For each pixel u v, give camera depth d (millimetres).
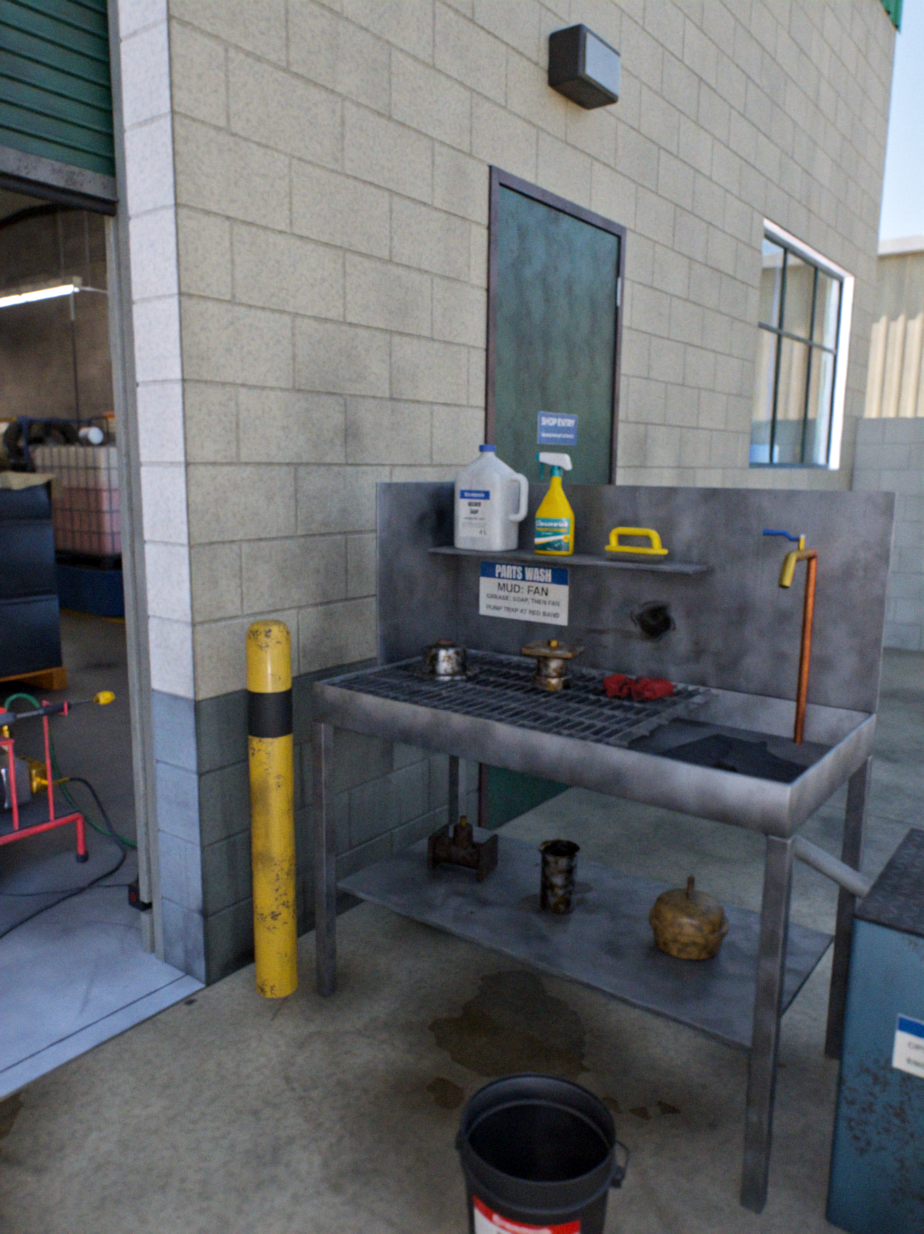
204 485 2274
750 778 1633
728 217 4700
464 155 2946
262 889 2374
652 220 4031
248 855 2531
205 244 2196
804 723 2166
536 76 3210
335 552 2673
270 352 2395
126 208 2239
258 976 2430
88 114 2195
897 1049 1595
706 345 4659
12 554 5333
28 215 13722
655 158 3990
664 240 4147
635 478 4183
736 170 4715
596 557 2381
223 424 2299
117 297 2318
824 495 2071
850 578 2060
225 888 2477
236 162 2243
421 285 2844
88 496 8194
